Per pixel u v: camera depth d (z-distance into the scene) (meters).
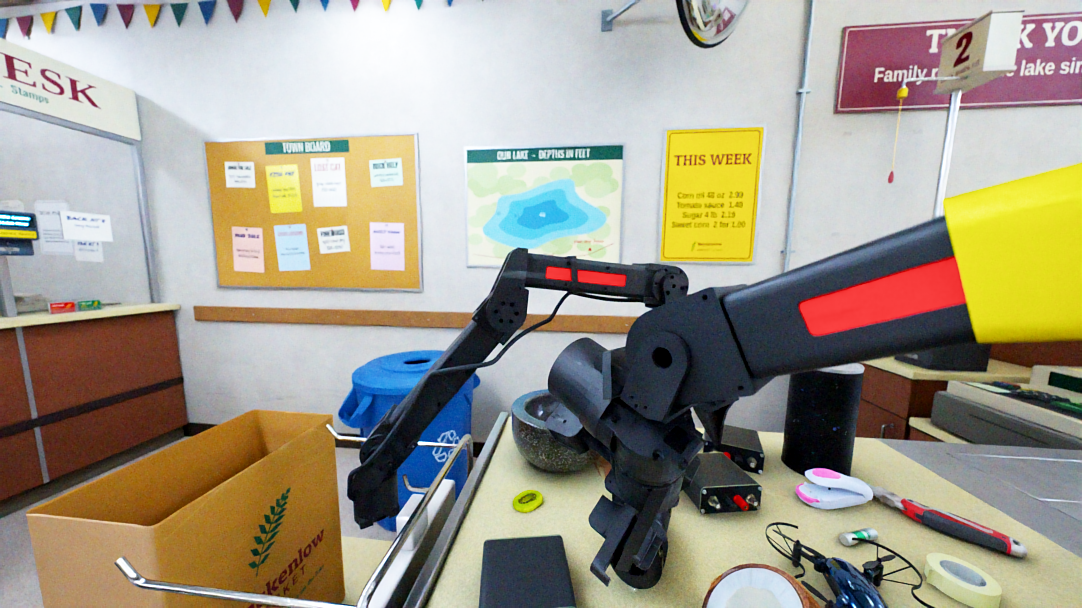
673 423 0.238
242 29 2.032
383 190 2.041
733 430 0.683
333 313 2.157
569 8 1.819
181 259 2.266
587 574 0.410
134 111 2.134
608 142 1.869
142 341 2.135
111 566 0.417
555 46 1.850
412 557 0.451
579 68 1.849
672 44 1.785
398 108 1.985
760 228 1.845
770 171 1.806
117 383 2.022
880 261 0.140
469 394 1.683
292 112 2.059
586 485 0.576
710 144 1.816
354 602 0.742
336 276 2.142
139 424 2.129
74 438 1.852
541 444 0.572
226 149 2.122
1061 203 0.108
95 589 0.425
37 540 0.425
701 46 1.476
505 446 0.697
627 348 0.230
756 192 1.819
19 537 1.531
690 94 1.804
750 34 1.740
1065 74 1.605
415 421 0.479
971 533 0.458
